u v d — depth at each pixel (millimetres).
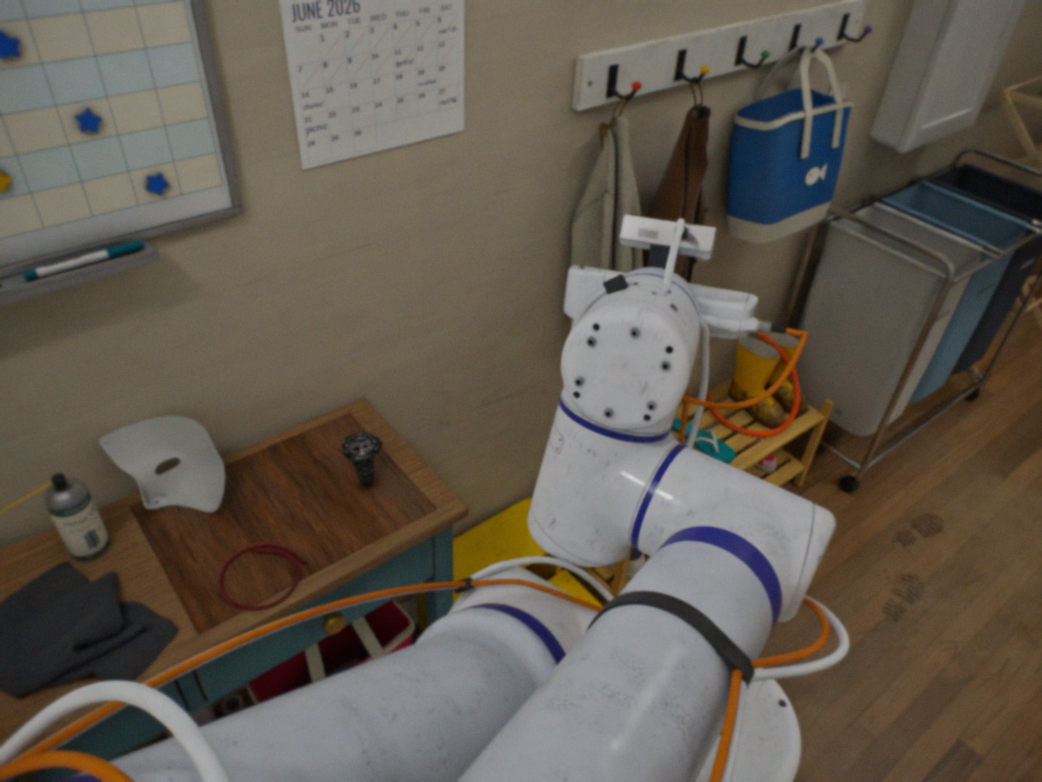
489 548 1818
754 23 1543
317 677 1324
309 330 1282
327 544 1151
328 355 1335
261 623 1055
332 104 1095
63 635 988
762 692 703
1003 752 1769
